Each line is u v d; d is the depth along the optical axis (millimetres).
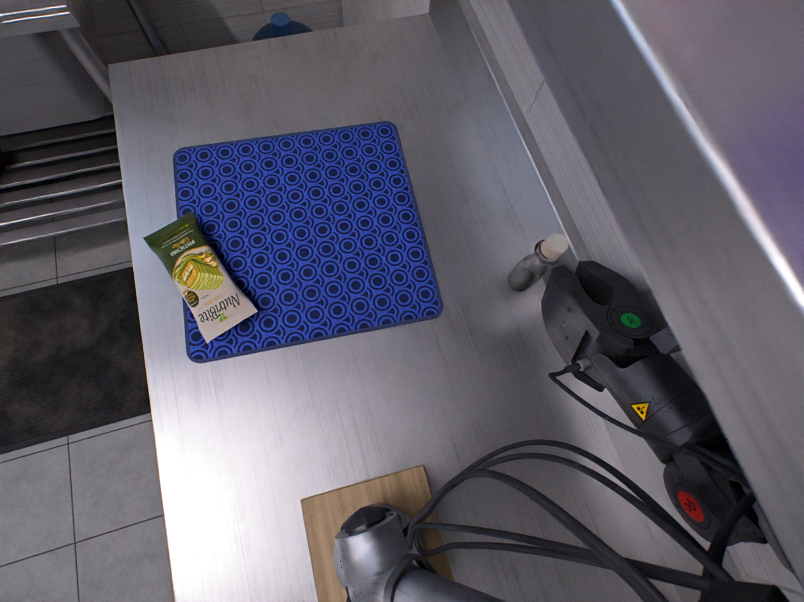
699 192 66
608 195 85
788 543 66
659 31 69
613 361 397
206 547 490
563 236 493
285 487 516
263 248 609
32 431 1330
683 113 65
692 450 292
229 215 622
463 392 565
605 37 76
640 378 371
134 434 1352
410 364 573
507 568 503
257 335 569
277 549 494
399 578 324
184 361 555
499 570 502
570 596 498
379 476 526
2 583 1207
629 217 81
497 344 589
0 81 903
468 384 569
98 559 1239
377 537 377
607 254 497
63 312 1453
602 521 526
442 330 591
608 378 397
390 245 624
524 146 579
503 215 655
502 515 521
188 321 569
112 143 1451
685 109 65
